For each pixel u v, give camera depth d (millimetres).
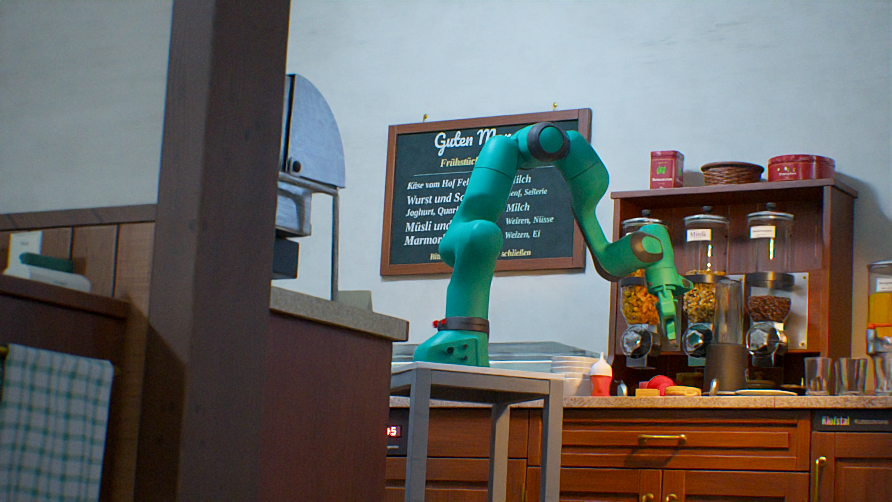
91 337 3032
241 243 3147
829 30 5662
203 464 3041
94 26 3260
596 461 5105
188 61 3125
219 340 3088
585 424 5148
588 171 5092
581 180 5097
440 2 6391
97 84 3235
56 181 3246
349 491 3615
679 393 5064
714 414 4955
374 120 6449
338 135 3702
